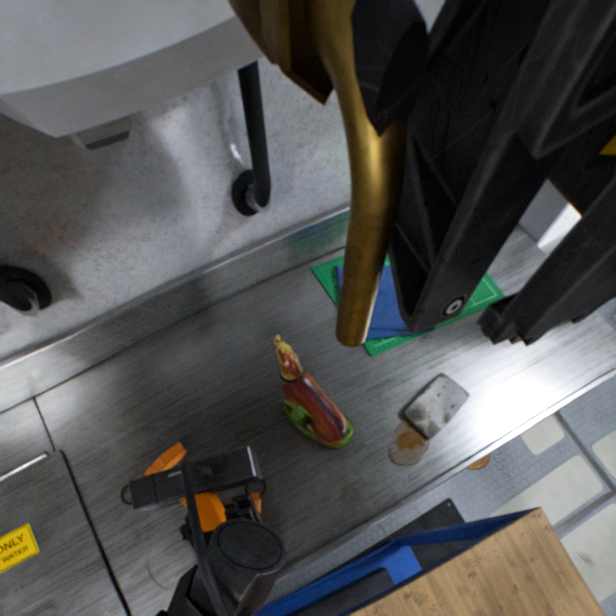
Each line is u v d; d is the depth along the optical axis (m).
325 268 0.548
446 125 0.078
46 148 0.304
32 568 0.435
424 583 0.427
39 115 0.111
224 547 0.217
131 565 0.444
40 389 0.490
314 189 0.453
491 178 0.058
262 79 0.336
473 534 0.621
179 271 0.460
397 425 0.490
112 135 0.146
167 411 0.492
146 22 0.106
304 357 0.512
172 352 0.513
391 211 0.078
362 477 0.473
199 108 0.328
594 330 0.531
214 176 0.377
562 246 0.066
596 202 0.059
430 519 1.321
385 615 0.419
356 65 0.062
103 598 0.428
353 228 0.084
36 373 0.463
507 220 0.071
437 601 0.422
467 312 0.532
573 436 1.405
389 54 0.058
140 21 0.105
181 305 0.499
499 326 0.089
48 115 0.111
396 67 0.059
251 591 0.218
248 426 0.487
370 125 0.065
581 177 0.110
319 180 0.445
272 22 0.069
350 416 0.492
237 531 0.236
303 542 0.454
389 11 0.057
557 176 0.115
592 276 0.066
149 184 0.353
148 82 0.115
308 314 0.529
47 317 0.418
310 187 0.448
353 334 0.126
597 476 1.369
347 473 0.474
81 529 0.447
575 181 0.112
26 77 0.103
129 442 0.481
